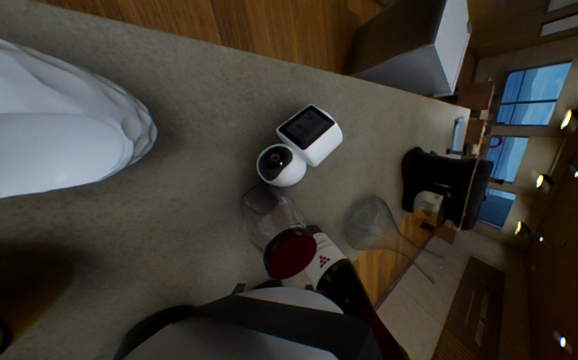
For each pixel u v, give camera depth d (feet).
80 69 0.321
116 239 0.534
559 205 10.019
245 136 0.746
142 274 0.600
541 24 7.888
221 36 2.375
